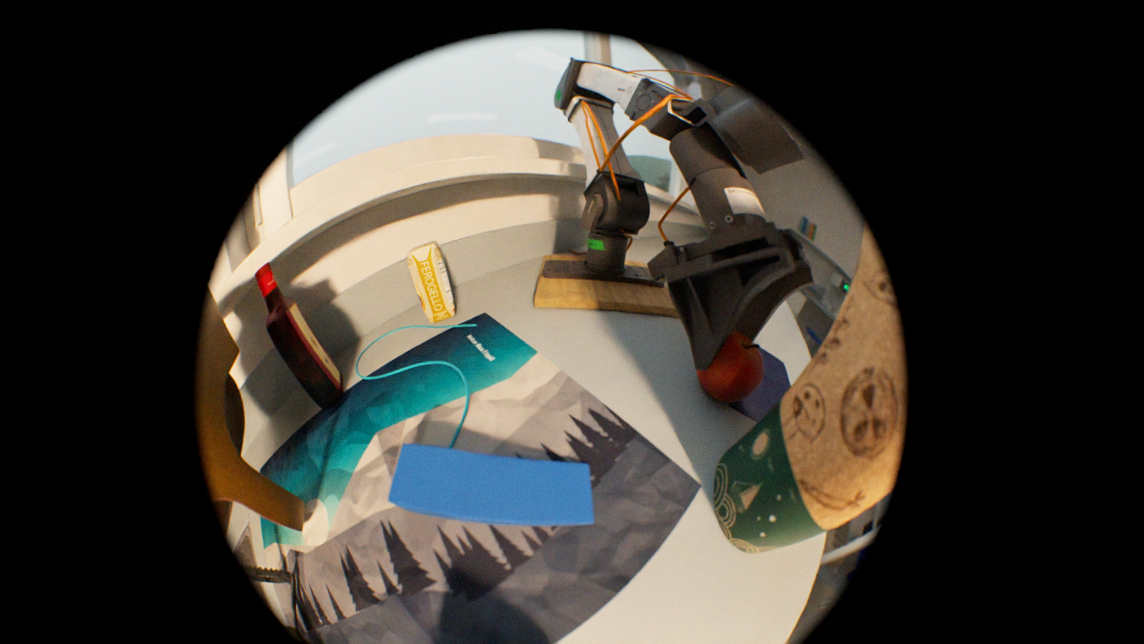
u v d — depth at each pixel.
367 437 0.148
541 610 0.080
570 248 0.478
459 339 0.232
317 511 0.094
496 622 0.073
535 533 0.112
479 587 0.087
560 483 0.125
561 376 0.193
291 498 0.064
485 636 0.066
